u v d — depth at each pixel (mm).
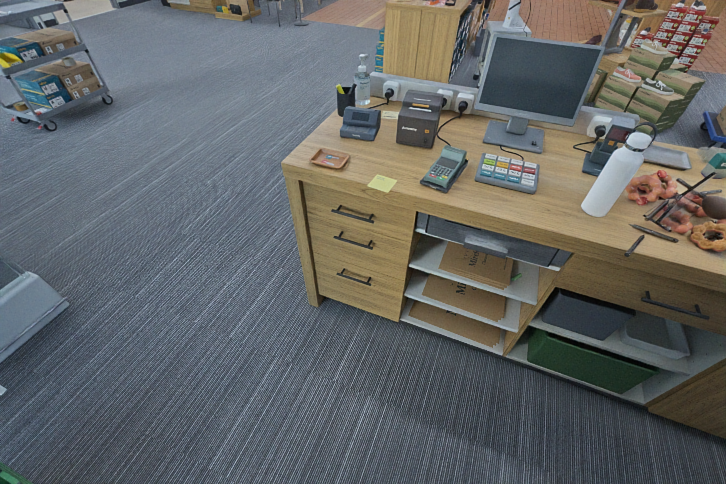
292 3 6768
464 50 4440
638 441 1430
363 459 1373
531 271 1368
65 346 1692
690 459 1387
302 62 4486
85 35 5170
